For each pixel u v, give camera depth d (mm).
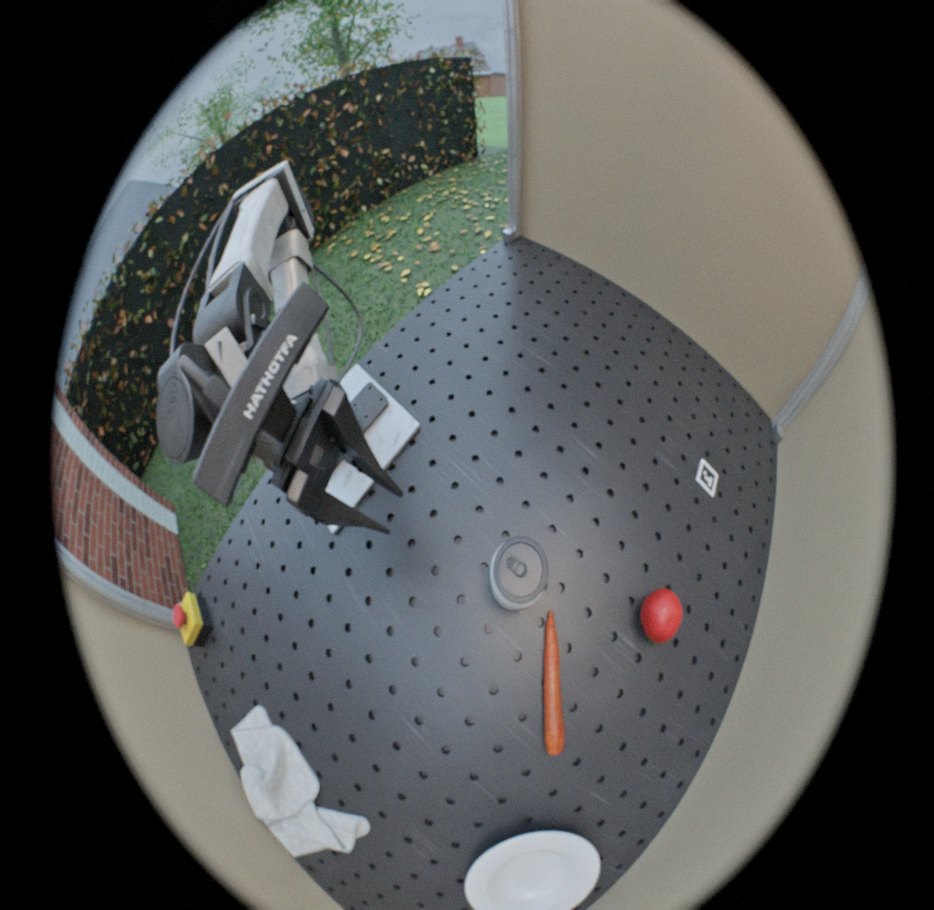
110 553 452
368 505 433
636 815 204
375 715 317
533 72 337
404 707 313
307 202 311
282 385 136
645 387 482
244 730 272
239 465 114
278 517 435
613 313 570
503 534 412
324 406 186
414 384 521
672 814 183
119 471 731
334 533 412
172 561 1037
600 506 402
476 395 498
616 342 532
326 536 416
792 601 203
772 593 266
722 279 382
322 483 243
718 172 243
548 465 435
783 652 176
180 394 112
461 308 600
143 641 197
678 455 421
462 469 444
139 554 724
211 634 343
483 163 3175
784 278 241
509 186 604
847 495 122
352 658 341
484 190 2638
